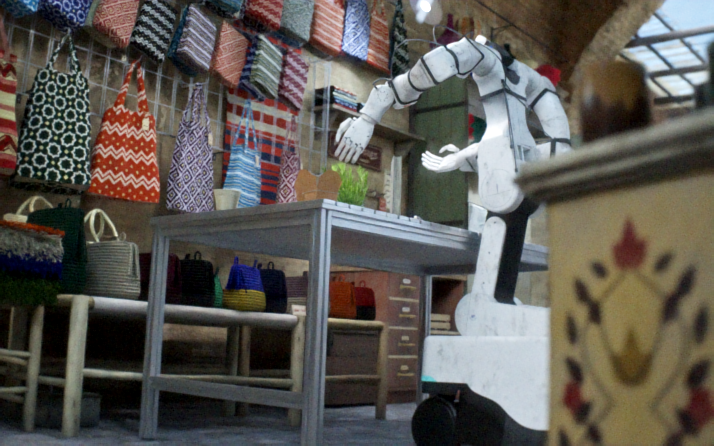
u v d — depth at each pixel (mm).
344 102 5171
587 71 682
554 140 2847
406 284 4827
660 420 542
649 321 568
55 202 3619
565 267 660
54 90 3308
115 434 2593
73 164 3215
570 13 8238
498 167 2660
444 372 2421
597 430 594
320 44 4805
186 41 3947
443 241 2601
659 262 570
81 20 3496
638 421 559
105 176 3541
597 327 615
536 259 3032
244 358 3565
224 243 2866
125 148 3618
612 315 603
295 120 4595
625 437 567
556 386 644
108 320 3738
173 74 4366
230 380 2994
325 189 2631
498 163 2664
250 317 3102
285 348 4194
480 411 2300
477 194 8295
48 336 3483
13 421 2681
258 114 4789
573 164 632
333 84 5407
